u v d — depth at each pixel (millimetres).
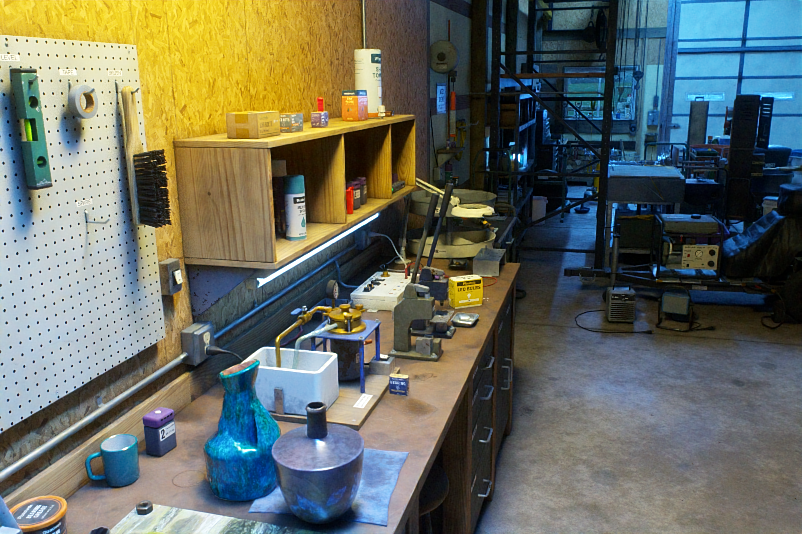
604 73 6356
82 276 1565
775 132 11710
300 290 2803
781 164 9936
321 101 2523
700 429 3733
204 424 1909
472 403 2493
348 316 2024
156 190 1663
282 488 1412
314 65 2811
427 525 2072
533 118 8703
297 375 1884
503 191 7919
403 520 1511
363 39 3327
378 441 1807
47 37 1467
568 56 12353
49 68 1439
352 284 3224
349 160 2974
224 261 1963
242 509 1525
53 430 1547
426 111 4615
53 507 1398
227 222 1931
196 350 2008
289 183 2144
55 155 1468
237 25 2213
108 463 1597
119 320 1696
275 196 2278
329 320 2170
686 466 3378
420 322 2566
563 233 8582
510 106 7347
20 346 1407
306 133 2108
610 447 3561
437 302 2945
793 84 11469
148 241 1789
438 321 2498
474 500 2673
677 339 5031
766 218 5643
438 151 5624
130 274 1727
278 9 2479
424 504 2010
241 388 1536
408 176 3337
